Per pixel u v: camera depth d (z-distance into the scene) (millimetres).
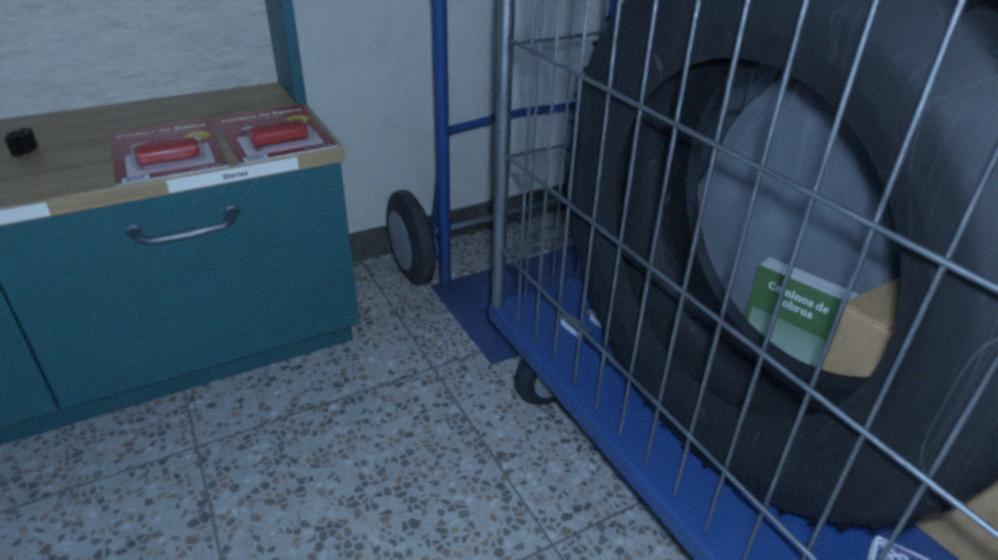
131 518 934
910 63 450
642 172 922
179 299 988
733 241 927
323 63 1234
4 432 1027
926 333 489
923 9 444
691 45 557
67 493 966
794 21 518
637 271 942
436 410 1116
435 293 1390
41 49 1005
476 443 1059
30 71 1012
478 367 1206
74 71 1039
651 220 942
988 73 421
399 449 1046
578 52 1489
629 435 834
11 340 903
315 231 1038
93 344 961
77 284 907
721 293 873
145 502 956
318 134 997
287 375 1178
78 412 1069
